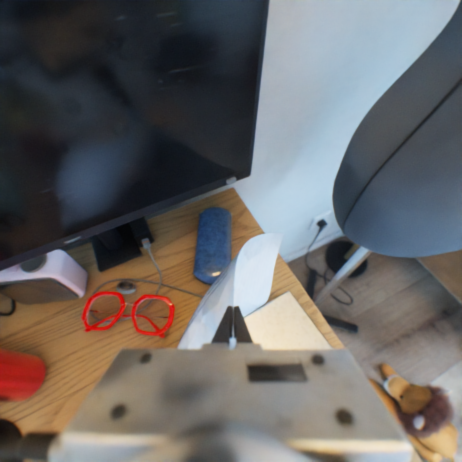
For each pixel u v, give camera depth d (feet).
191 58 0.702
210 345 0.518
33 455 0.341
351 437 0.294
